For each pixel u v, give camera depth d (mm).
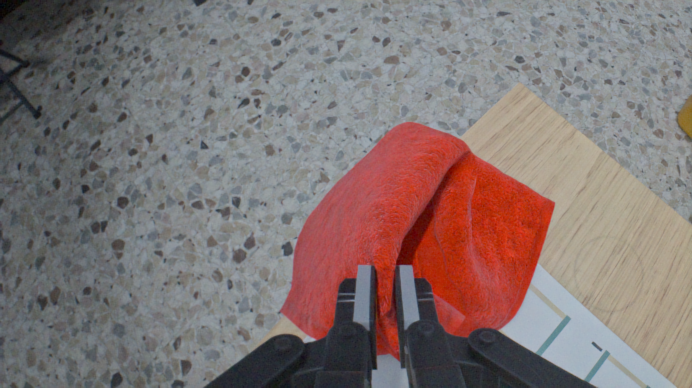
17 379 377
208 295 685
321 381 75
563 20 1430
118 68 788
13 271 464
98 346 516
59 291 514
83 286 550
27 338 428
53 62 694
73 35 751
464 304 205
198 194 768
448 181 225
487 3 1349
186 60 887
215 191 788
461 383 87
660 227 306
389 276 135
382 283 136
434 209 218
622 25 1527
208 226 748
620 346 251
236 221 781
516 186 266
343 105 1011
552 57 1330
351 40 1107
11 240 486
